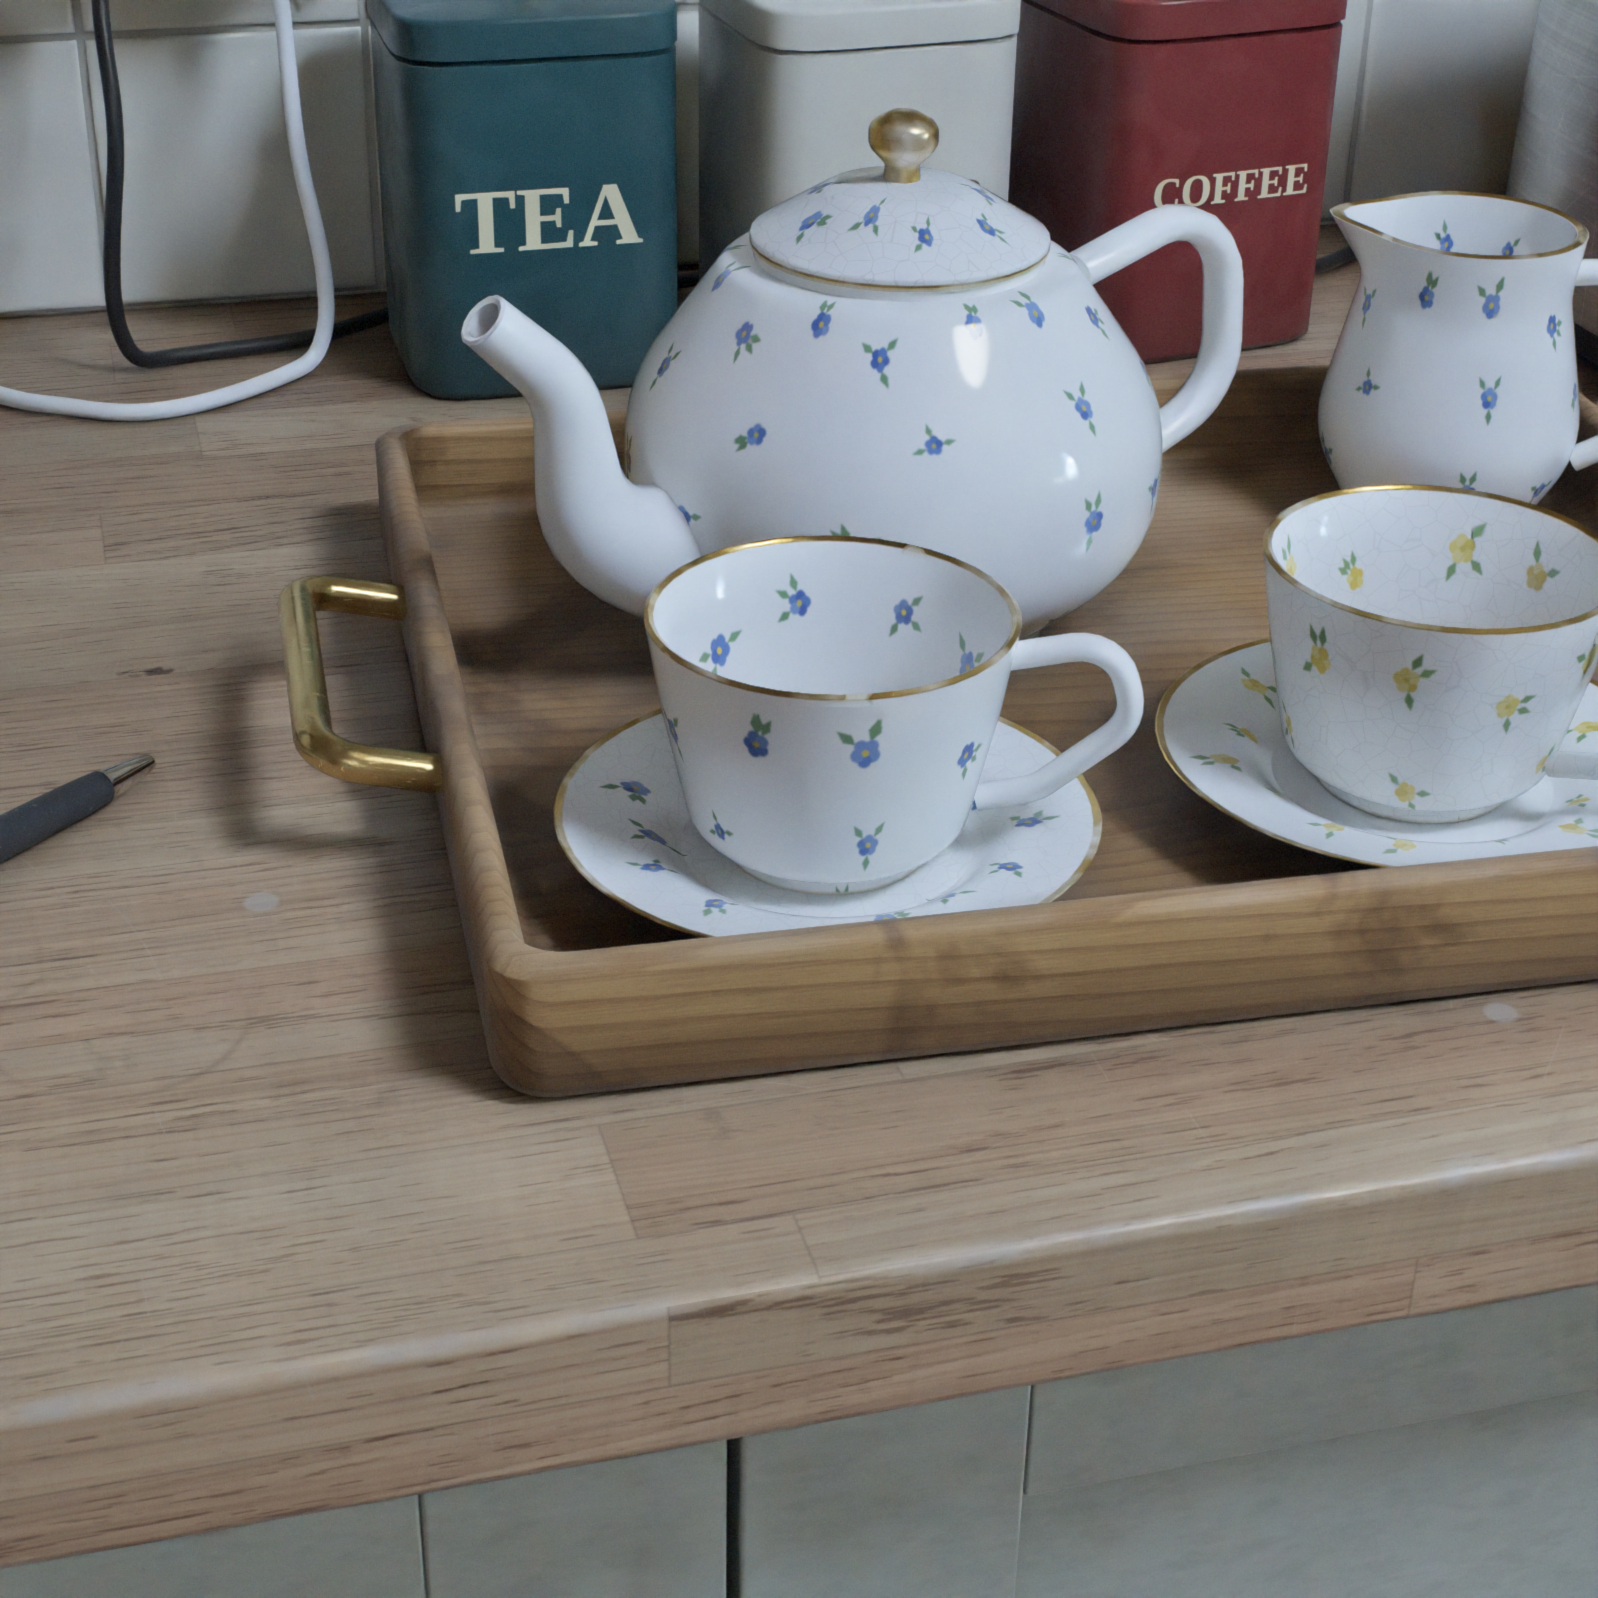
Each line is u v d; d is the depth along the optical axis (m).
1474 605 0.700
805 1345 0.542
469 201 0.914
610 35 0.898
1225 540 0.838
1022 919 0.588
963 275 0.698
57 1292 0.528
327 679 0.761
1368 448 0.818
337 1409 0.518
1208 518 0.853
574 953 0.572
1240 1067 0.602
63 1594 0.577
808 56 0.911
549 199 0.920
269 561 0.830
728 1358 0.539
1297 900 0.600
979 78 0.935
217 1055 0.599
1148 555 0.827
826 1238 0.547
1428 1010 0.623
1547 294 0.794
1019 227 0.720
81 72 0.983
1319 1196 0.563
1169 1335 0.569
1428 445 0.807
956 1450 0.628
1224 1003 0.610
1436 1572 0.708
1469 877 0.609
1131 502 0.725
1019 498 0.696
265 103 1.004
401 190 0.924
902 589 0.661
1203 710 0.701
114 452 0.904
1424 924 0.611
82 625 0.788
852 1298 0.540
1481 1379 0.665
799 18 0.904
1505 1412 0.685
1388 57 1.116
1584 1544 0.719
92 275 1.017
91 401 0.929
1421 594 0.704
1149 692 0.746
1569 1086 0.597
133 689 0.753
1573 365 0.817
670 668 0.606
